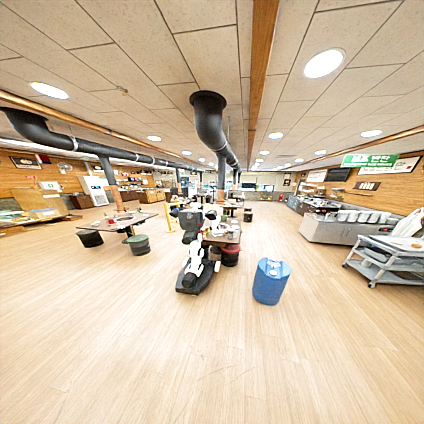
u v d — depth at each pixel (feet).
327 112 3.891
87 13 1.679
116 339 3.742
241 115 4.213
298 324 4.260
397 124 4.550
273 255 8.169
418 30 1.763
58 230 11.015
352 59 2.210
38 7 1.628
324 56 2.154
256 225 13.542
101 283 5.681
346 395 2.864
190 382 2.987
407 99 3.199
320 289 5.675
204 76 2.652
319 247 9.327
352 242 9.285
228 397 2.796
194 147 8.679
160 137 6.726
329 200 15.592
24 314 4.341
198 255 5.339
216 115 3.434
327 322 4.345
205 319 4.337
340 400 2.796
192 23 1.754
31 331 3.876
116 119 4.752
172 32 1.868
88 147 6.126
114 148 7.365
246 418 2.554
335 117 4.177
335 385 3.000
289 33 1.841
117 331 3.934
